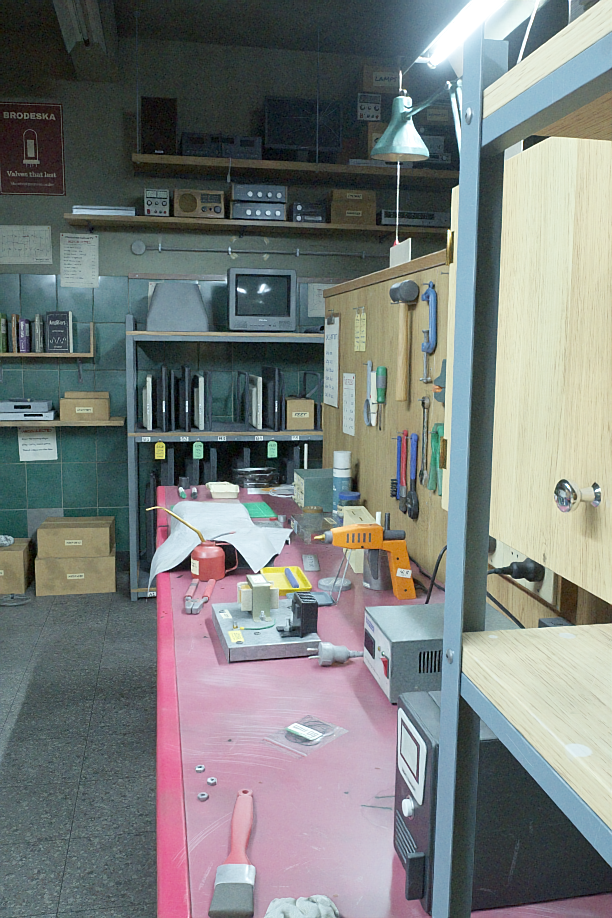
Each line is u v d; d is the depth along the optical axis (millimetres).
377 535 1562
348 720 1071
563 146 739
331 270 4809
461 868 582
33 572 4725
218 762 958
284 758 970
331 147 4467
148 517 4433
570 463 736
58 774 2517
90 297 4577
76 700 3049
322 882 742
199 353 4732
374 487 2241
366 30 4296
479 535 548
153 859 2103
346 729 1046
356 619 1473
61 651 3537
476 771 573
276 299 4312
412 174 4441
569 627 565
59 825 2246
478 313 527
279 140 4411
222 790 897
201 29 4306
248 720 1068
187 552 1842
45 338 4561
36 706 2992
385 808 865
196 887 733
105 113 4458
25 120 4384
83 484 4710
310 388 4883
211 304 4707
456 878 582
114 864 2080
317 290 4808
